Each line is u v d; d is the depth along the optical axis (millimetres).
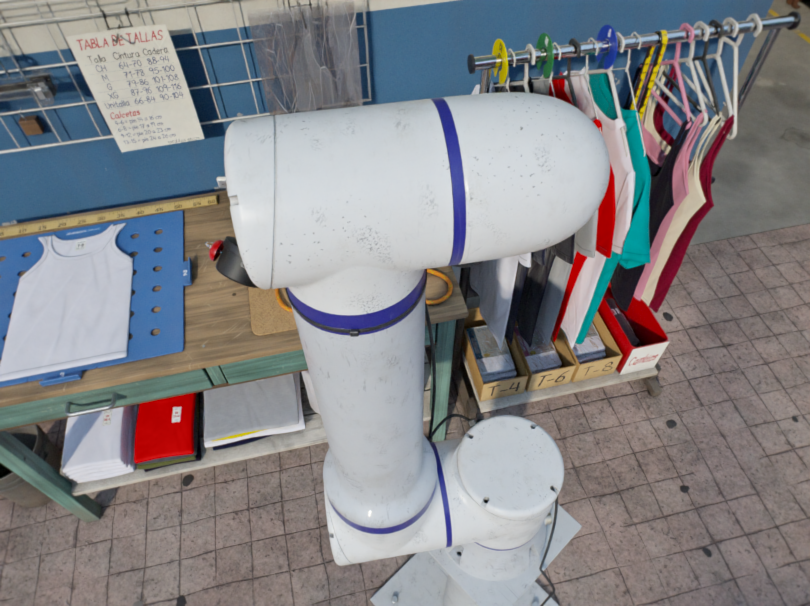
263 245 366
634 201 1285
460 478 838
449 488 831
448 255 400
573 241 1254
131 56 1291
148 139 1454
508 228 386
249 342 1287
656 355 1894
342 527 808
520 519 812
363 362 484
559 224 395
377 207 365
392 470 668
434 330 1401
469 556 983
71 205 1647
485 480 829
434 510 822
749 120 3028
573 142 377
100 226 1515
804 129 2974
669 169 1348
